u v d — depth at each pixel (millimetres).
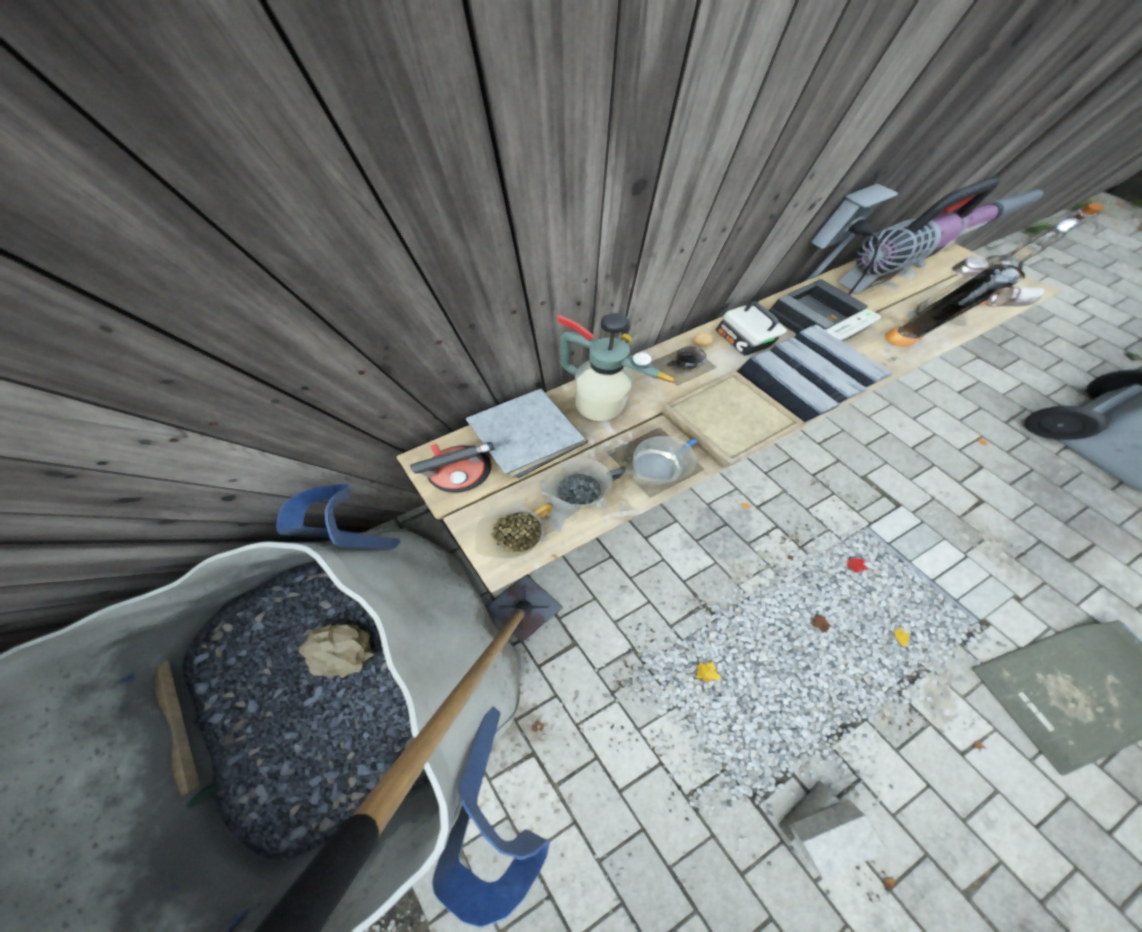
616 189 450
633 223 518
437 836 528
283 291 370
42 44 190
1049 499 1339
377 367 541
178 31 206
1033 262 1911
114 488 508
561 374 864
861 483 1381
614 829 960
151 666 884
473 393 746
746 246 730
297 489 764
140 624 799
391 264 398
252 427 528
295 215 314
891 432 1477
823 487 1376
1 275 262
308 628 983
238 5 208
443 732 425
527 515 675
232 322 374
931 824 954
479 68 287
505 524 657
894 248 822
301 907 215
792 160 558
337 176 303
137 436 447
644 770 1014
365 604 647
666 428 806
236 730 885
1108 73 790
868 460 1421
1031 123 838
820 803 942
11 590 612
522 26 273
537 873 502
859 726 1047
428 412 733
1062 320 1730
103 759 721
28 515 481
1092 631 1132
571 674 1119
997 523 1304
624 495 737
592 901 902
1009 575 1224
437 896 481
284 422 551
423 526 1335
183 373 399
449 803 525
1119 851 926
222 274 330
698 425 768
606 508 726
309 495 724
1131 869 911
